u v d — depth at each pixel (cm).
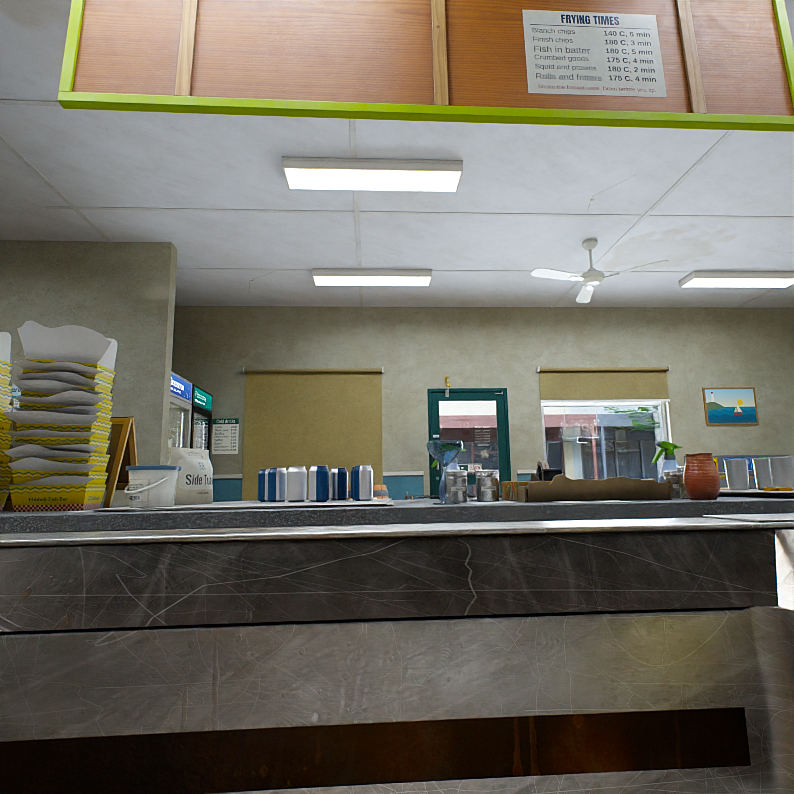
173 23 160.0
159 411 468.2
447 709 30.3
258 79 157.5
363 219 456.5
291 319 667.8
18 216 442.8
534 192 419.4
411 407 659.6
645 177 401.9
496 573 33.3
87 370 165.0
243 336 660.7
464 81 161.6
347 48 161.8
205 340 657.1
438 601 31.8
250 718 29.7
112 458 180.0
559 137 353.7
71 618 30.3
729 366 693.2
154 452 462.5
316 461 640.6
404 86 159.9
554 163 382.1
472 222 465.2
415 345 672.2
